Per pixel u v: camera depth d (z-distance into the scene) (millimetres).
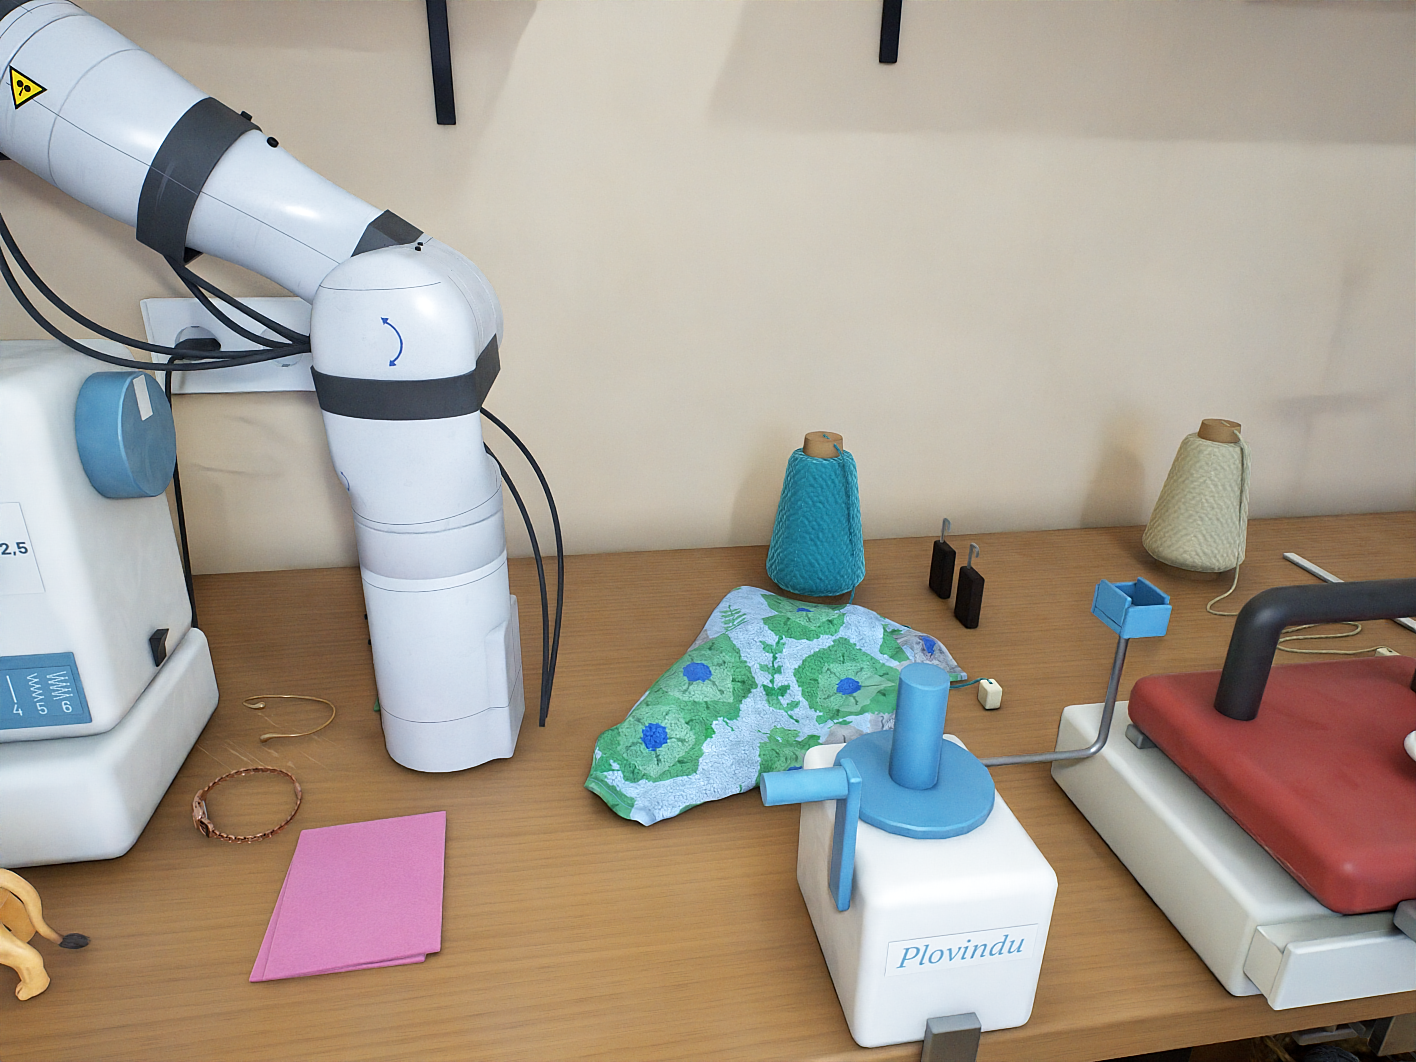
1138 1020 444
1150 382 1007
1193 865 473
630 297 881
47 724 499
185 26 741
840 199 878
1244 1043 1256
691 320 899
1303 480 1090
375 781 601
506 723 606
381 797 586
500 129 807
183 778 601
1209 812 496
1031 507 1043
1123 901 512
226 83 761
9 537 459
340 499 909
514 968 464
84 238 787
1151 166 916
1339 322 1017
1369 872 405
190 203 497
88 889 509
